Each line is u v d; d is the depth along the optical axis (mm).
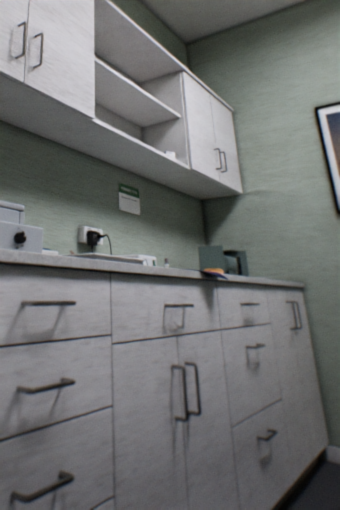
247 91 3179
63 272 984
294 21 3113
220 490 1301
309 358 2349
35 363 860
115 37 2284
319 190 2683
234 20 3335
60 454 856
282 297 2224
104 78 2058
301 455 1909
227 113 3095
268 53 3165
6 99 1557
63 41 1676
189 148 2421
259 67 3176
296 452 1870
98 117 2301
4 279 848
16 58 1431
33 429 821
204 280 1550
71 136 1912
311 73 2927
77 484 872
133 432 1047
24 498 734
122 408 1035
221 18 3313
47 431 844
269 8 3193
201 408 1326
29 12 1549
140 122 2573
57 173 1945
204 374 1390
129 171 2442
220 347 1526
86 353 982
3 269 852
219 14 3266
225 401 1461
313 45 2975
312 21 3030
